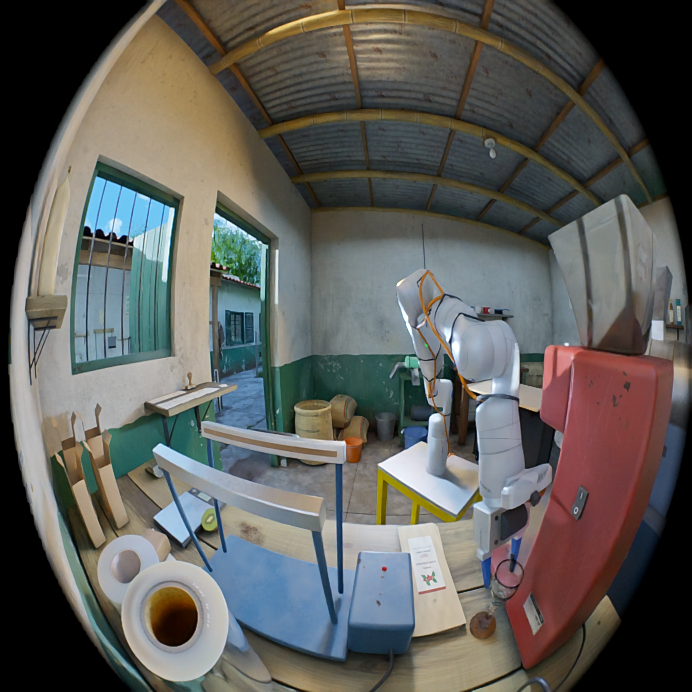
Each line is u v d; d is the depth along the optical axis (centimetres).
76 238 23.1
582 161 75.0
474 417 260.1
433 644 19.7
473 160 165.1
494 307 279.1
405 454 101.5
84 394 33.8
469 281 283.4
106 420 44.8
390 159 200.1
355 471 223.8
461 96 98.4
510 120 97.8
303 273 288.5
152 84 31.4
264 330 213.8
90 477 30.1
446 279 289.3
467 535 41.8
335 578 34.0
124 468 50.8
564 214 161.7
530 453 140.0
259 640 20.2
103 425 42.7
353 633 19.6
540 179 139.6
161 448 23.5
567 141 72.5
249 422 347.0
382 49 79.5
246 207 149.1
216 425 34.7
